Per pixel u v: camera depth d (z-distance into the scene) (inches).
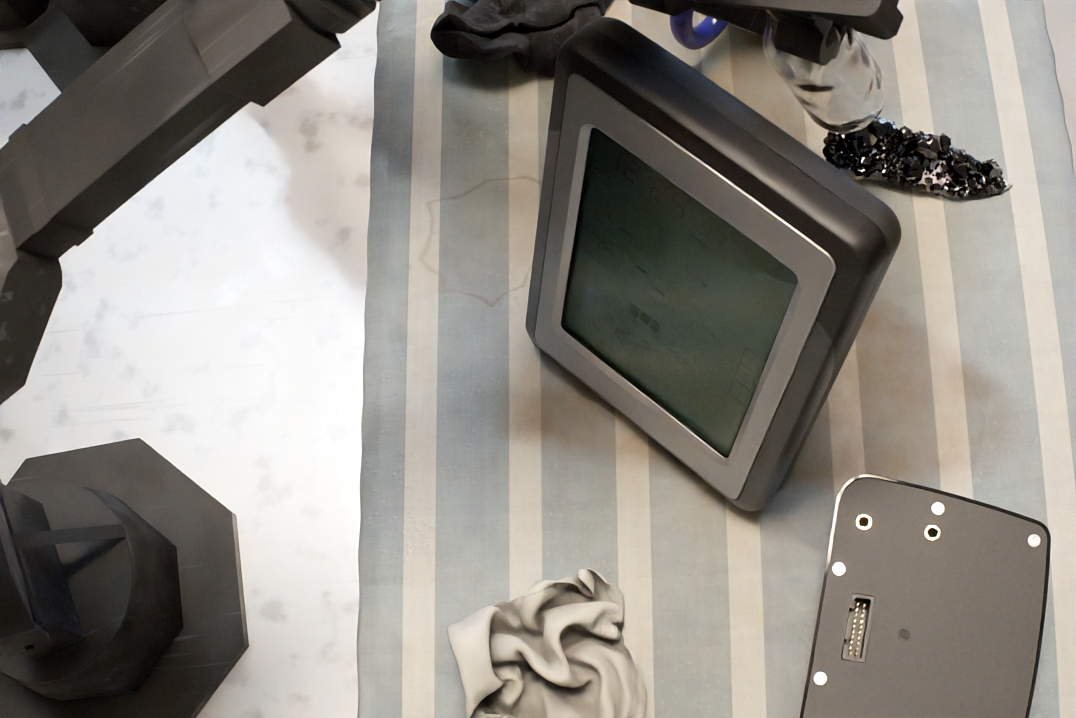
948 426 26.35
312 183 37.29
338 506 34.62
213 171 37.86
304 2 16.11
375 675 26.58
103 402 36.36
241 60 16.41
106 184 17.68
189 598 34.11
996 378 26.47
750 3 18.36
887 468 26.30
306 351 35.92
